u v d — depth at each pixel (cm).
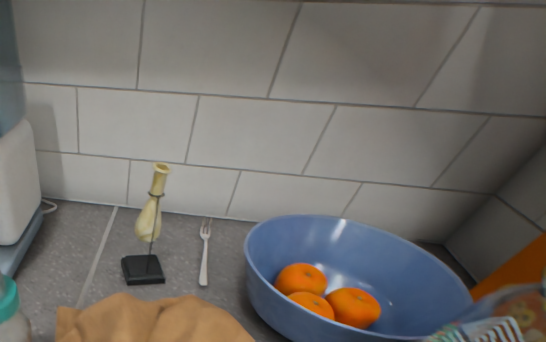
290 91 44.4
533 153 43.8
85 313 31.5
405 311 37.5
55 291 45.6
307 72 42.5
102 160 57.0
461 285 33.4
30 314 42.4
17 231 46.0
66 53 46.5
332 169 50.4
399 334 36.0
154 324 29.7
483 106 41.4
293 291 40.9
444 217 52.2
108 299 30.3
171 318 30.8
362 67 41.1
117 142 54.2
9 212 42.9
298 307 30.8
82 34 44.5
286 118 46.7
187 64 44.5
